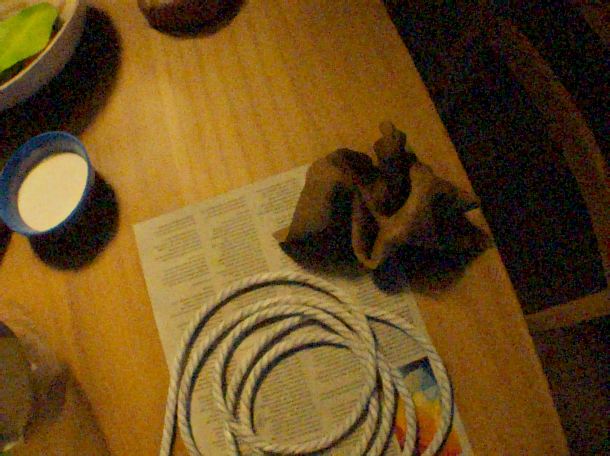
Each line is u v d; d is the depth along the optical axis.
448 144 0.414
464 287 0.376
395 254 0.387
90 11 0.492
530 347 0.358
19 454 0.353
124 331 0.382
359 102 0.432
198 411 0.359
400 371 0.359
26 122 0.452
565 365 1.039
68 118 0.449
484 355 0.359
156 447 0.352
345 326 0.372
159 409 0.361
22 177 0.407
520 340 0.360
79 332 0.383
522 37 0.490
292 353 0.368
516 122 1.235
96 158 0.432
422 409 0.349
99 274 0.398
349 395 0.356
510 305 0.369
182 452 0.350
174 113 0.441
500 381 0.352
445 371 0.350
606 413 0.994
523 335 0.361
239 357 0.370
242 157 0.422
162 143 0.432
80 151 0.401
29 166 0.410
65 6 0.470
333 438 0.340
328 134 0.424
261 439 0.342
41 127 0.448
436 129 0.419
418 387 0.354
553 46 1.307
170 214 0.409
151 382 0.368
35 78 0.397
